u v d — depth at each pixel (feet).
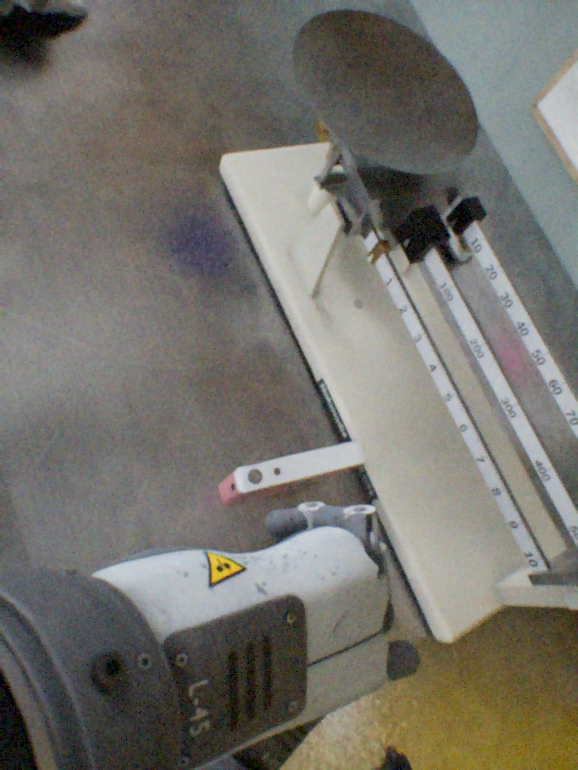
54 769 0.290
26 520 1.158
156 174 1.572
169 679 0.365
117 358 1.346
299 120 1.842
